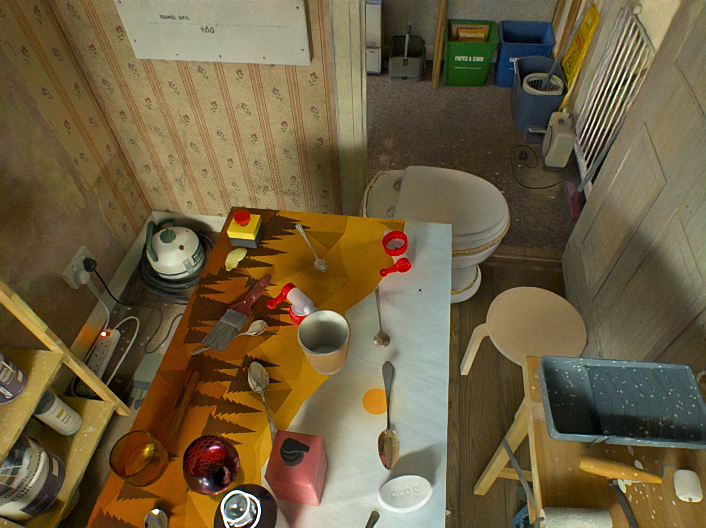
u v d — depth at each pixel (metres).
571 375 0.907
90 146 1.813
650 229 1.315
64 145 1.680
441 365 0.967
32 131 1.538
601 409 0.844
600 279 1.645
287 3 1.385
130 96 1.796
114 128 1.928
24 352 1.368
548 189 2.426
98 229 1.906
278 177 2.001
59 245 1.702
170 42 1.533
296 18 1.414
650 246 1.306
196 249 2.088
